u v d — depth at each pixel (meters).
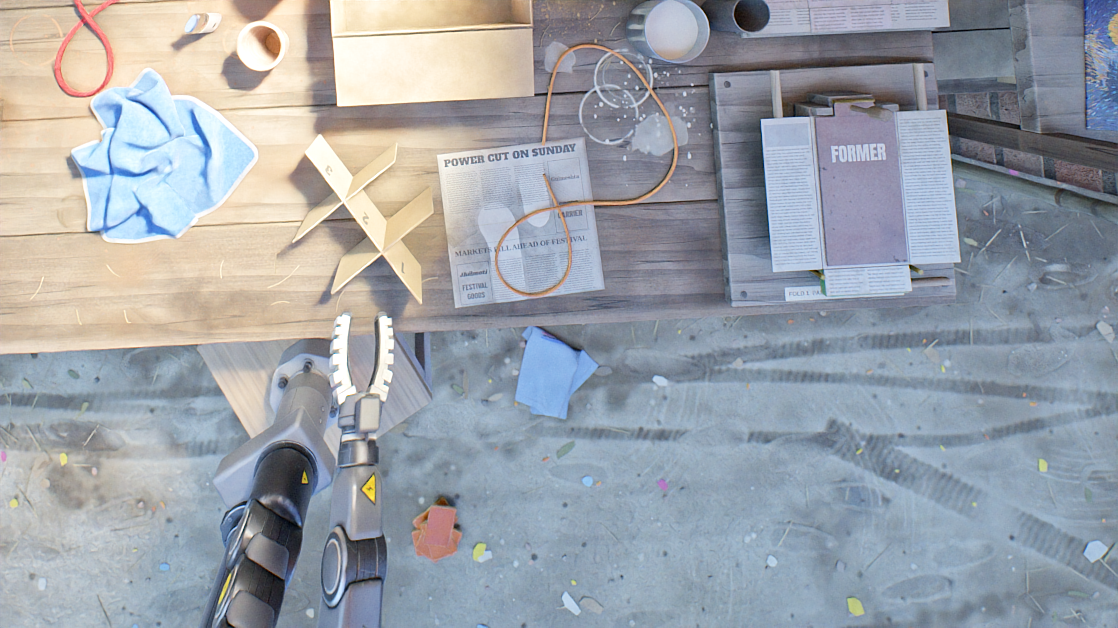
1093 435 1.409
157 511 1.400
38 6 0.684
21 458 1.405
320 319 0.664
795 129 0.622
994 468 1.404
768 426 1.410
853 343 1.420
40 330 0.663
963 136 0.679
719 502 1.400
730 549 1.395
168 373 1.416
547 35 0.681
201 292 0.665
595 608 1.386
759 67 0.679
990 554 1.394
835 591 1.390
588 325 1.425
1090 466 1.404
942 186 0.619
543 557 1.394
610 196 0.671
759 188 0.656
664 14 0.643
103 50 0.680
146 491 1.402
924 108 0.625
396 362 0.849
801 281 0.651
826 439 1.407
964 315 1.426
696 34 0.641
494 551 1.394
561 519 1.398
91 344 0.662
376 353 0.496
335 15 0.587
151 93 0.644
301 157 0.673
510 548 1.395
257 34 0.646
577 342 1.420
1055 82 0.599
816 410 1.412
